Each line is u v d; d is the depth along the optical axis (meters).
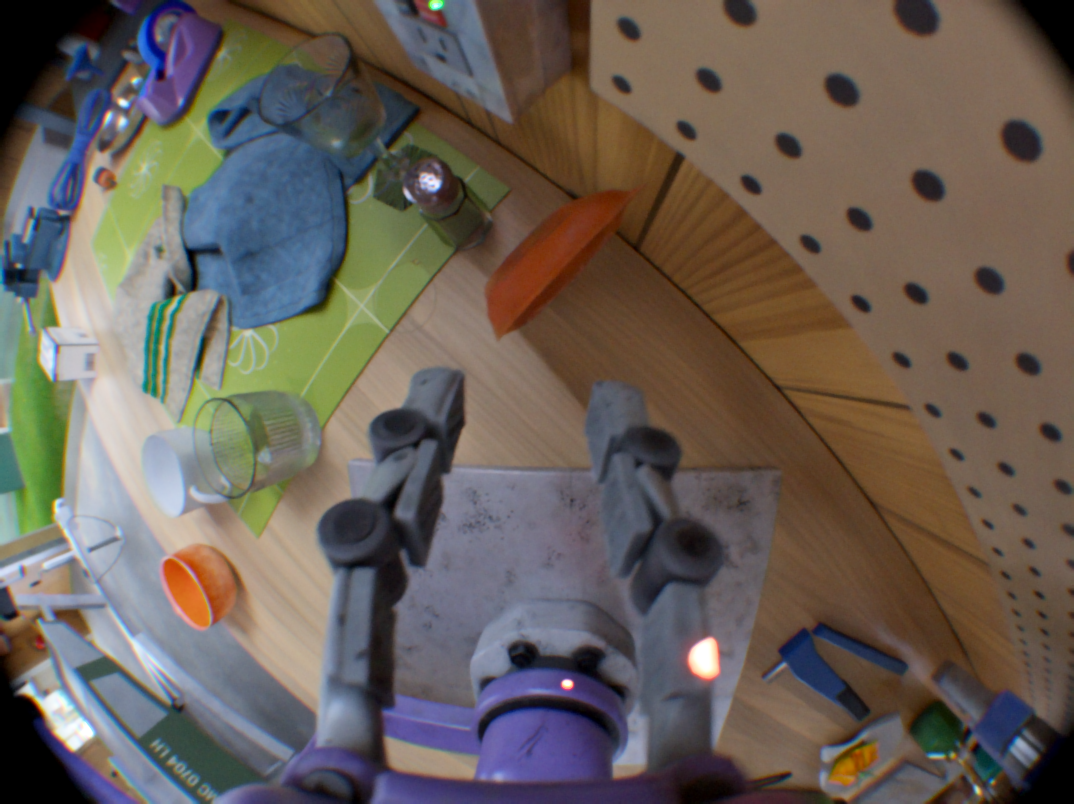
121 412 0.368
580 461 0.325
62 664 0.602
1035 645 0.088
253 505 0.353
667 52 0.072
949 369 0.078
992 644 0.205
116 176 0.334
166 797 0.733
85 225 0.349
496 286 0.158
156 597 1.532
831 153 0.063
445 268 0.317
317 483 0.345
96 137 0.332
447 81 0.141
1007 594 0.105
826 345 0.185
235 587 0.353
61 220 0.327
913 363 0.093
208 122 0.277
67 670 0.597
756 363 0.306
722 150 0.093
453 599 0.327
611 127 0.168
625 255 0.306
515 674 0.244
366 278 0.319
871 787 0.349
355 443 0.338
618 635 0.297
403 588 0.064
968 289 0.055
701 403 0.313
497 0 0.079
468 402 0.326
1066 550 0.053
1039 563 0.071
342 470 0.342
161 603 1.532
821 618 0.325
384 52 0.247
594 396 0.102
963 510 0.155
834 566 0.319
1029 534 0.073
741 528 0.303
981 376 0.067
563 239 0.142
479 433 0.328
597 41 0.083
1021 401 0.056
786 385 0.287
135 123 0.302
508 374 0.322
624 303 0.310
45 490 1.646
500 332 0.138
